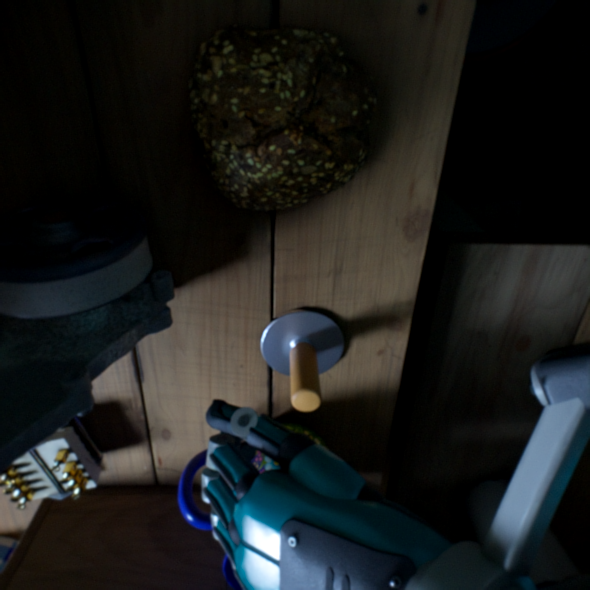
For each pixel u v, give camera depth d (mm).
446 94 301
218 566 416
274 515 145
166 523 449
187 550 428
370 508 139
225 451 178
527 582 123
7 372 272
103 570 413
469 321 467
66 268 249
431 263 568
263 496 150
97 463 449
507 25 913
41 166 318
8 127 305
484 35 919
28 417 244
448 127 311
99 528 444
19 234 283
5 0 273
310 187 296
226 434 191
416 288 373
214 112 274
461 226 556
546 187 1001
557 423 113
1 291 253
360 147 293
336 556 131
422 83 297
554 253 431
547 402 115
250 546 151
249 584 153
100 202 320
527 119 1147
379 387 425
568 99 1128
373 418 445
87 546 430
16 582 409
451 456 566
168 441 454
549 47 1072
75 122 304
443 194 656
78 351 287
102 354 287
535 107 1134
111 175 322
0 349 289
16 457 238
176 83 294
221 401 186
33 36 280
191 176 323
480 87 1108
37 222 274
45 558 422
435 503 610
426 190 333
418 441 552
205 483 186
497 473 583
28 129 306
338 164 289
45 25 278
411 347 1209
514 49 1071
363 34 283
